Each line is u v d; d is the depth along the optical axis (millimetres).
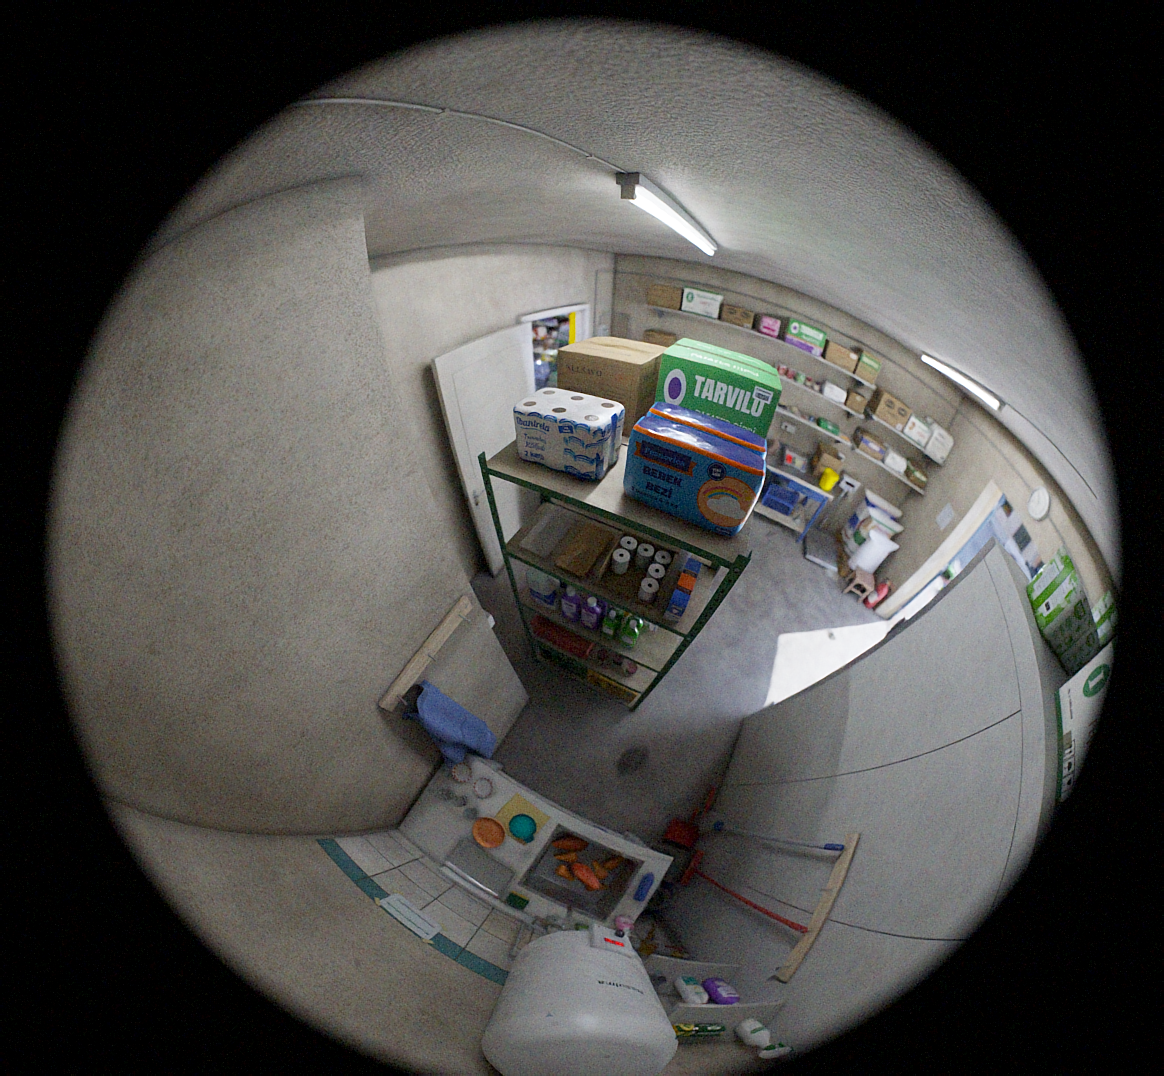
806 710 1354
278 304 192
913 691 632
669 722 2174
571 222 873
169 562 168
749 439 730
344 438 430
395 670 788
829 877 452
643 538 1271
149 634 126
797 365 2459
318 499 428
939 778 317
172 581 176
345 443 437
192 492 190
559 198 508
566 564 1269
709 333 2744
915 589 2176
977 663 364
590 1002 141
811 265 684
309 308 243
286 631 425
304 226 133
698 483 729
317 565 468
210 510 230
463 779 1184
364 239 235
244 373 204
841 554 3200
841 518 3332
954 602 557
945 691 469
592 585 1242
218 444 212
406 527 667
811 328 1899
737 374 755
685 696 2304
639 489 841
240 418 232
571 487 931
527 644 2575
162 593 157
